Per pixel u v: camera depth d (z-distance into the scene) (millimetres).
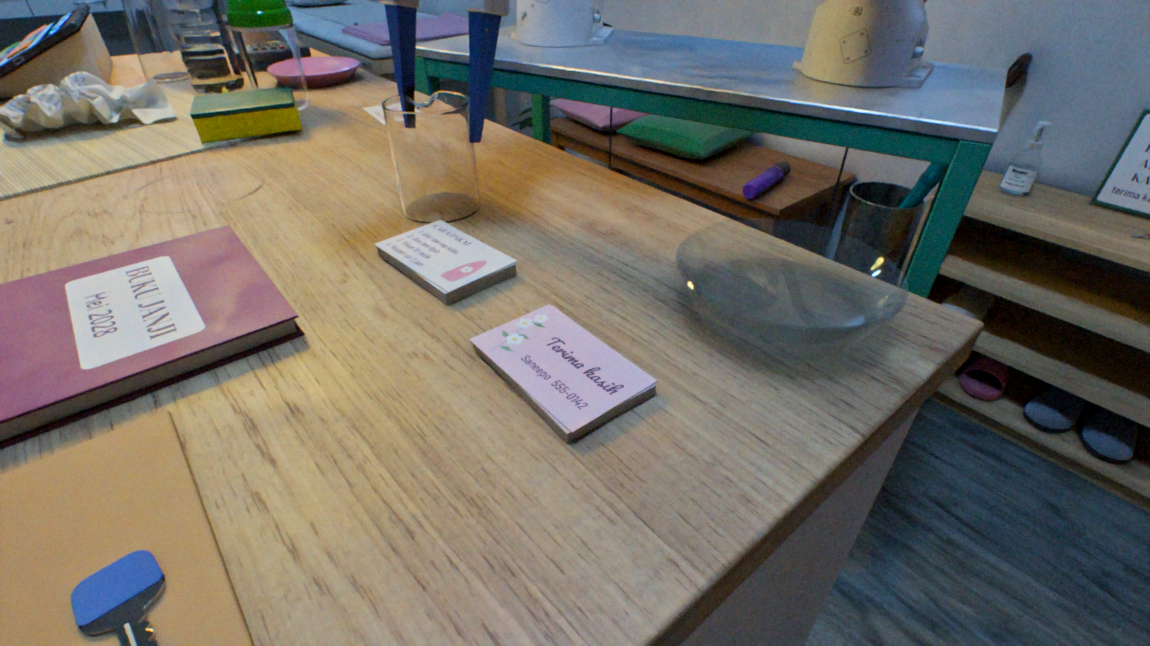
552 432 265
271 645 187
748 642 361
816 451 256
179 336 302
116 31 3884
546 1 975
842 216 1907
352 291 365
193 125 648
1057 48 1338
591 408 268
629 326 335
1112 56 1273
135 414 274
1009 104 1448
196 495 231
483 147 597
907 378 297
